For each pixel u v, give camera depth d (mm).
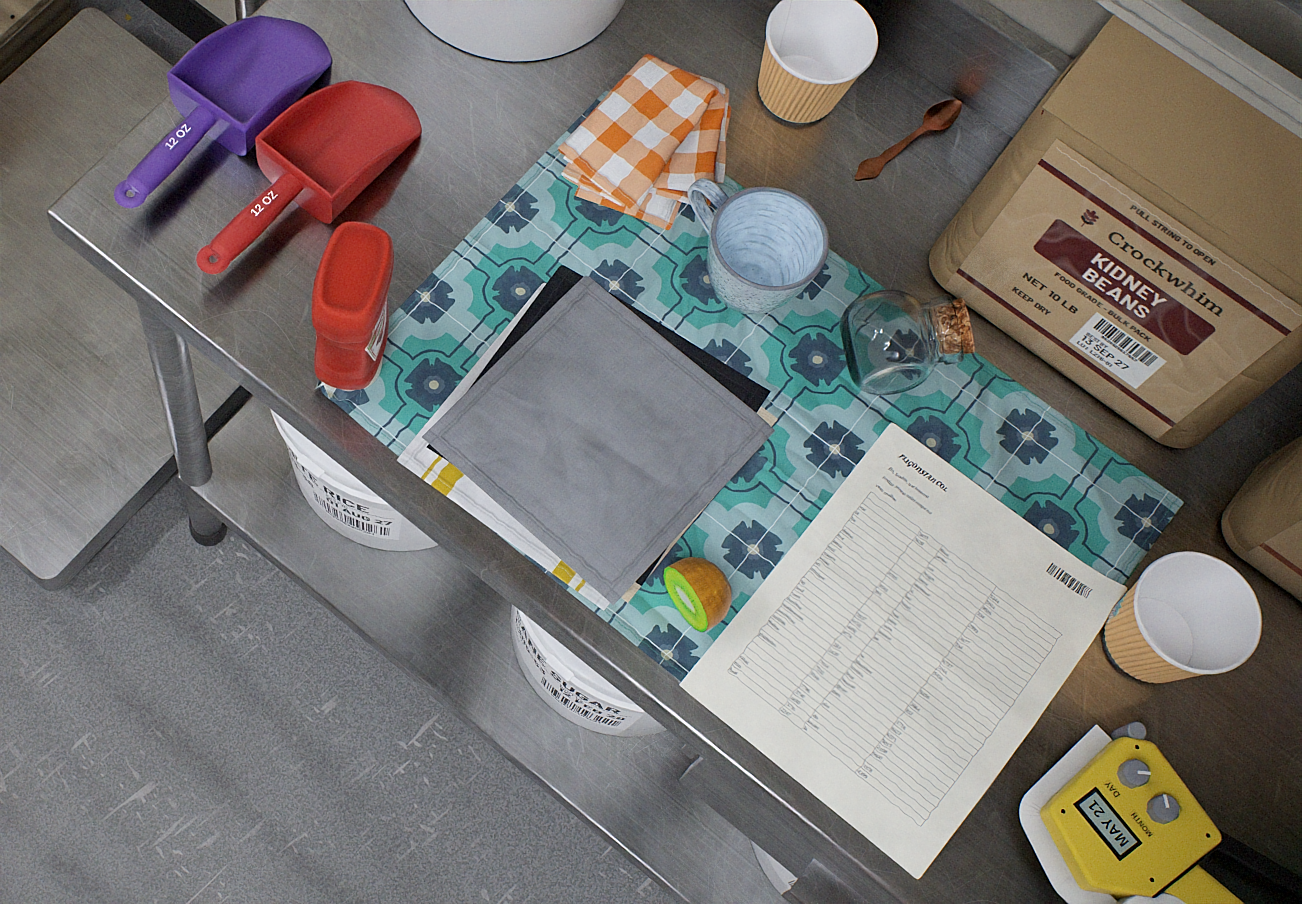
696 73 1441
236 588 2188
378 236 1195
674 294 1367
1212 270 1144
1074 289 1257
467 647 1940
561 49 1433
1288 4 834
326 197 1337
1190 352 1220
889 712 1249
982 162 1416
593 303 1358
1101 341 1280
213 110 1364
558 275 1369
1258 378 1202
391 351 1344
